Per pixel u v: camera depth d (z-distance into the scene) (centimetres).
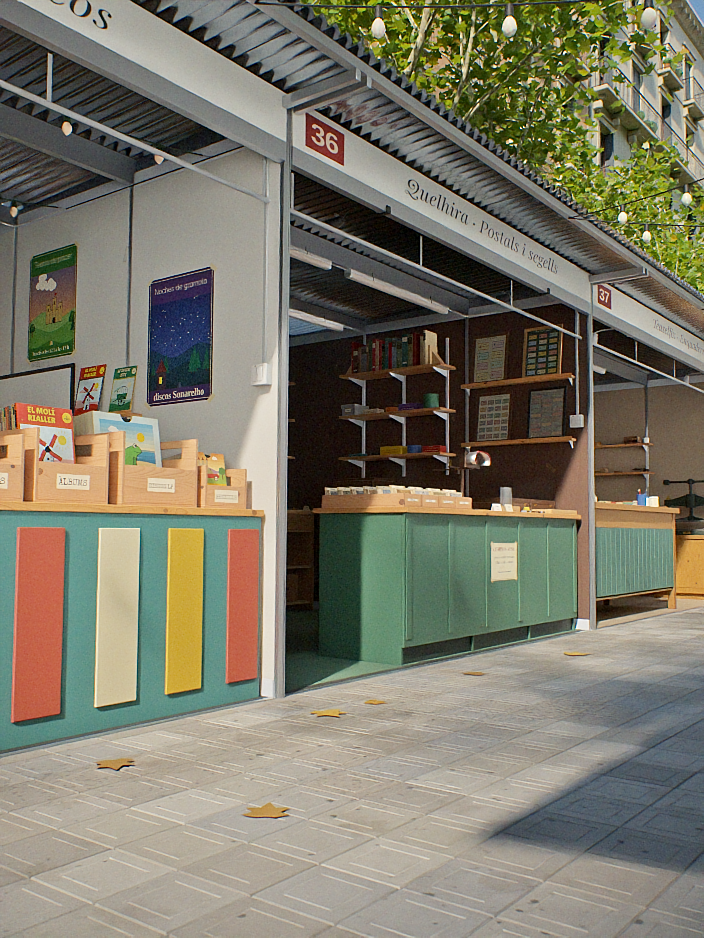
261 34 337.1
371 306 710.7
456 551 491.8
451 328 700.4
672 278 651.3
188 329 403.7
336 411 765.7
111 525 306.4
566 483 634.9
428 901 162.7
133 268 430.2
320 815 211.3
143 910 158.6
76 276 457.5
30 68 359.7
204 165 403.6
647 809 217.6
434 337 698.7
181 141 416.6
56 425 318.0
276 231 374.2
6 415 309.8
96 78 362.6
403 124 408.6
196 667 333.8
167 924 152.5
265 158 378.9
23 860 181.9
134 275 429.5
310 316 694.3
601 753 272.7
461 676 416.4
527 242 553.7
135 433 350.5
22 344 484.1
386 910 158.8
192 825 203.8
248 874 174.9
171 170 415.8
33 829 200.4
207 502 351.0
